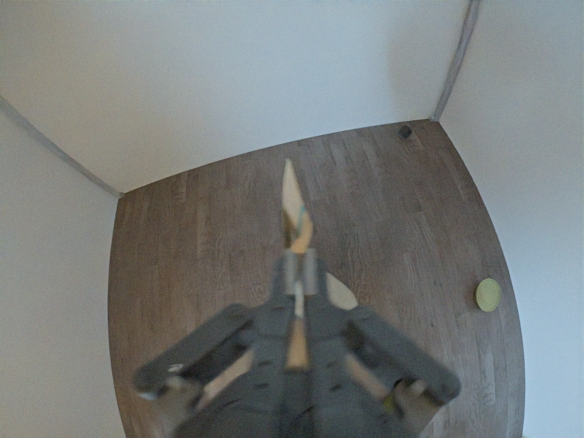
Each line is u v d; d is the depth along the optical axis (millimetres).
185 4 308
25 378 217
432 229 583
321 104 647
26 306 322
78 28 243
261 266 630
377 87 599
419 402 59
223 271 642
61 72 311
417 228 593
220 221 707
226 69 489
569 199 242
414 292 530
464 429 333
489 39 321
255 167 765
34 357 283
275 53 472
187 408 59
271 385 61
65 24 213
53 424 216
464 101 538
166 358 70
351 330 88
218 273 642
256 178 747
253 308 100
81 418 326
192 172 811
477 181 592
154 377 62
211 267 653
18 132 337
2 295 247
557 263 288
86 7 210
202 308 608
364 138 740
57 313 429
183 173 819
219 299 611
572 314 217
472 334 448
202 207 741
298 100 623
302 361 513
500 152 453
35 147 418
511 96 343
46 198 470
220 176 778
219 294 617
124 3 251
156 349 574
